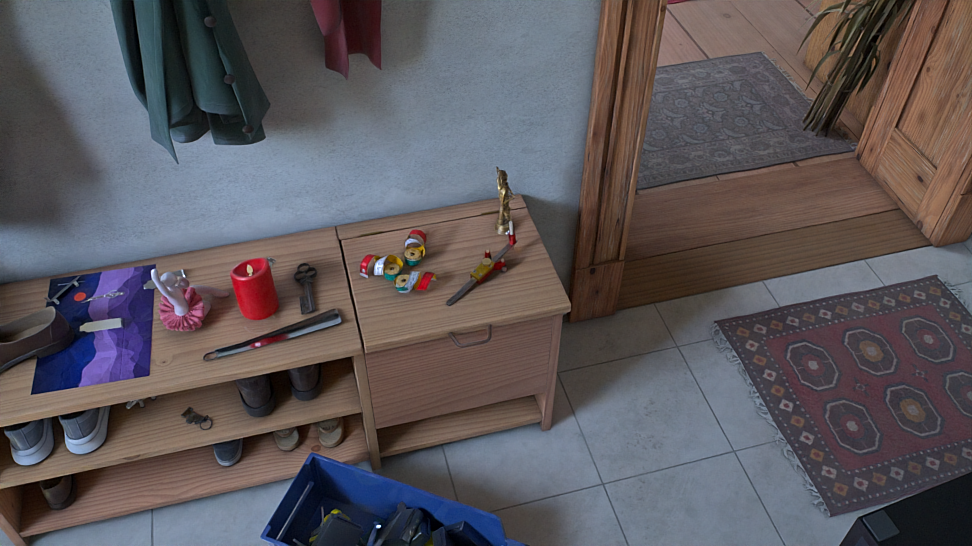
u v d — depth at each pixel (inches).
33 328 63.84
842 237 100.19
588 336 89.33
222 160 66.27
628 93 71.56
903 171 102.25
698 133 113.51
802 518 75.22
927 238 100.32
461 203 76.20
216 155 65.81
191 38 51.62
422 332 65.68
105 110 60.64
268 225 72.00
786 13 136.44
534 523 74.56
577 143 74.96
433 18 62.69
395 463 78.50
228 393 71.78
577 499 76.24
